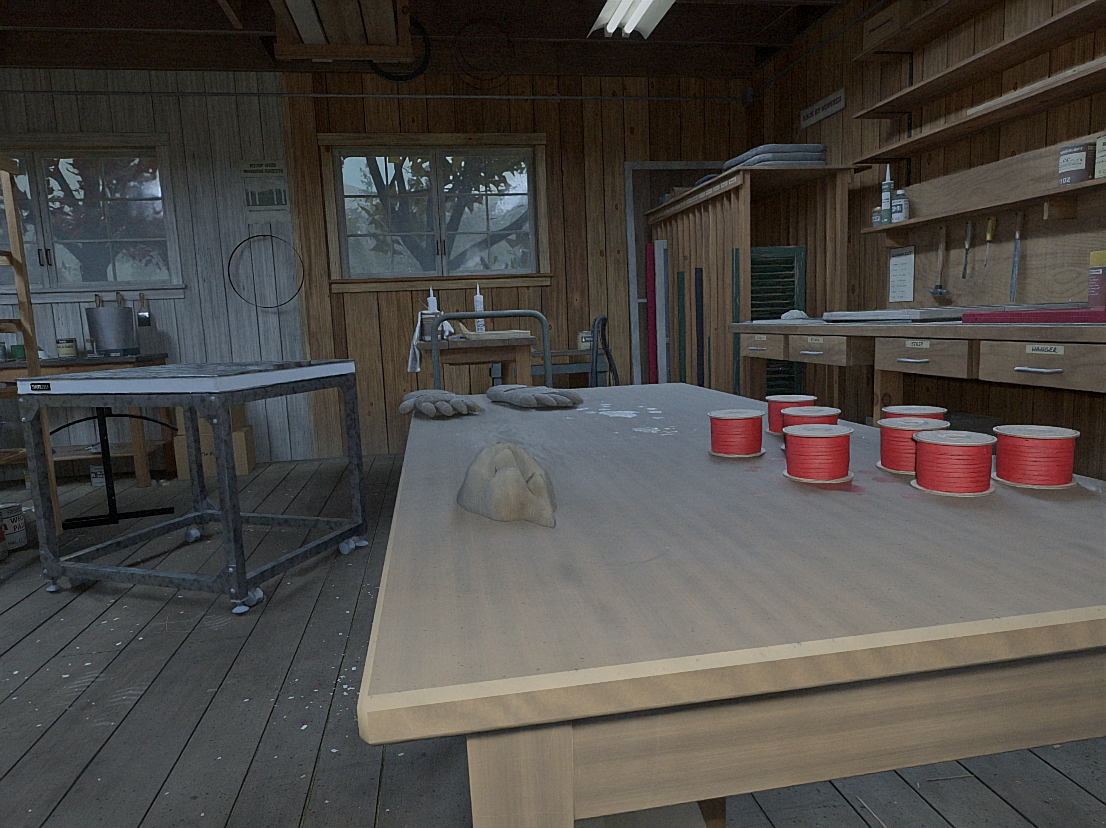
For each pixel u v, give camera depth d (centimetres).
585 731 39.9
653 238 504.3
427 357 330.3
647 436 95.0
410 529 56.5
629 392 150.3
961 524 51.9
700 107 524.0
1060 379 170.7
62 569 256.7
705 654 33.8
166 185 469.3
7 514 317.1
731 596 40.6
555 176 512.6
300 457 506.8
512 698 32.0
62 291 464.7
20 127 452.6
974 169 302.7
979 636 35.8
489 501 58.6
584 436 97.2
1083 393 269.6
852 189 405.8
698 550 48.6
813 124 439.9
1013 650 36.2
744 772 41.9
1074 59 264.6
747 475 70.2
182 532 334.9
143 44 450.2
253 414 497.9
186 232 476.4
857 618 37.0
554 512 59.7
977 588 40.2
